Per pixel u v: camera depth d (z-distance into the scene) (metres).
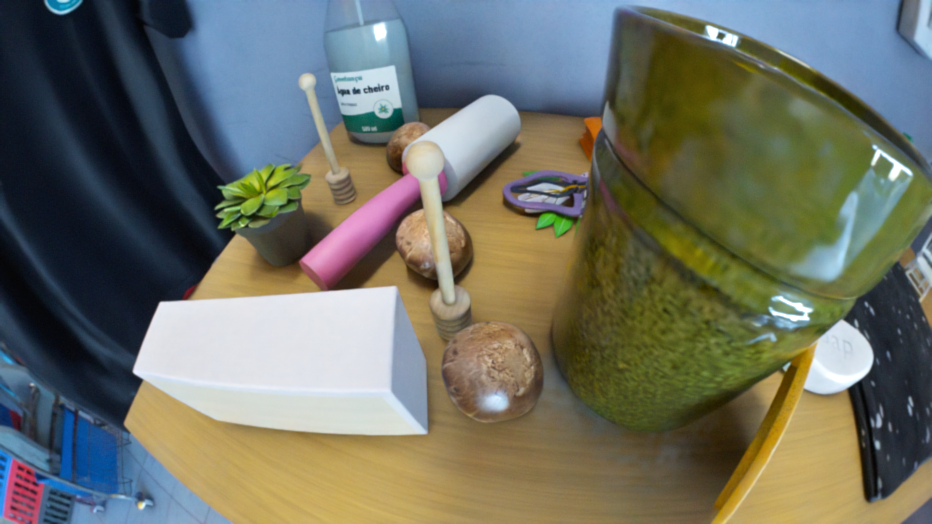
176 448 0.122
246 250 0.230
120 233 0.276
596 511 0.108
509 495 0.118
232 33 0.319
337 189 0.246
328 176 0.241
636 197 0.070
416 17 0.296
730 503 0.061
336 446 0.134
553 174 0.246
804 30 0.165
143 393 0.143
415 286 0.197
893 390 0.079
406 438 0.138
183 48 0.334
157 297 0.344
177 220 0.377
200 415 0.139
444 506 0.116
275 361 0.092
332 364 0.092
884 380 0.086
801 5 0.146
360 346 0.096
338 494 0.118
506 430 0.138
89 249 0.223
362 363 0.092
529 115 0.347
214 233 0.444
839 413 0.101
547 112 0.356
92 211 0.228
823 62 0.176
